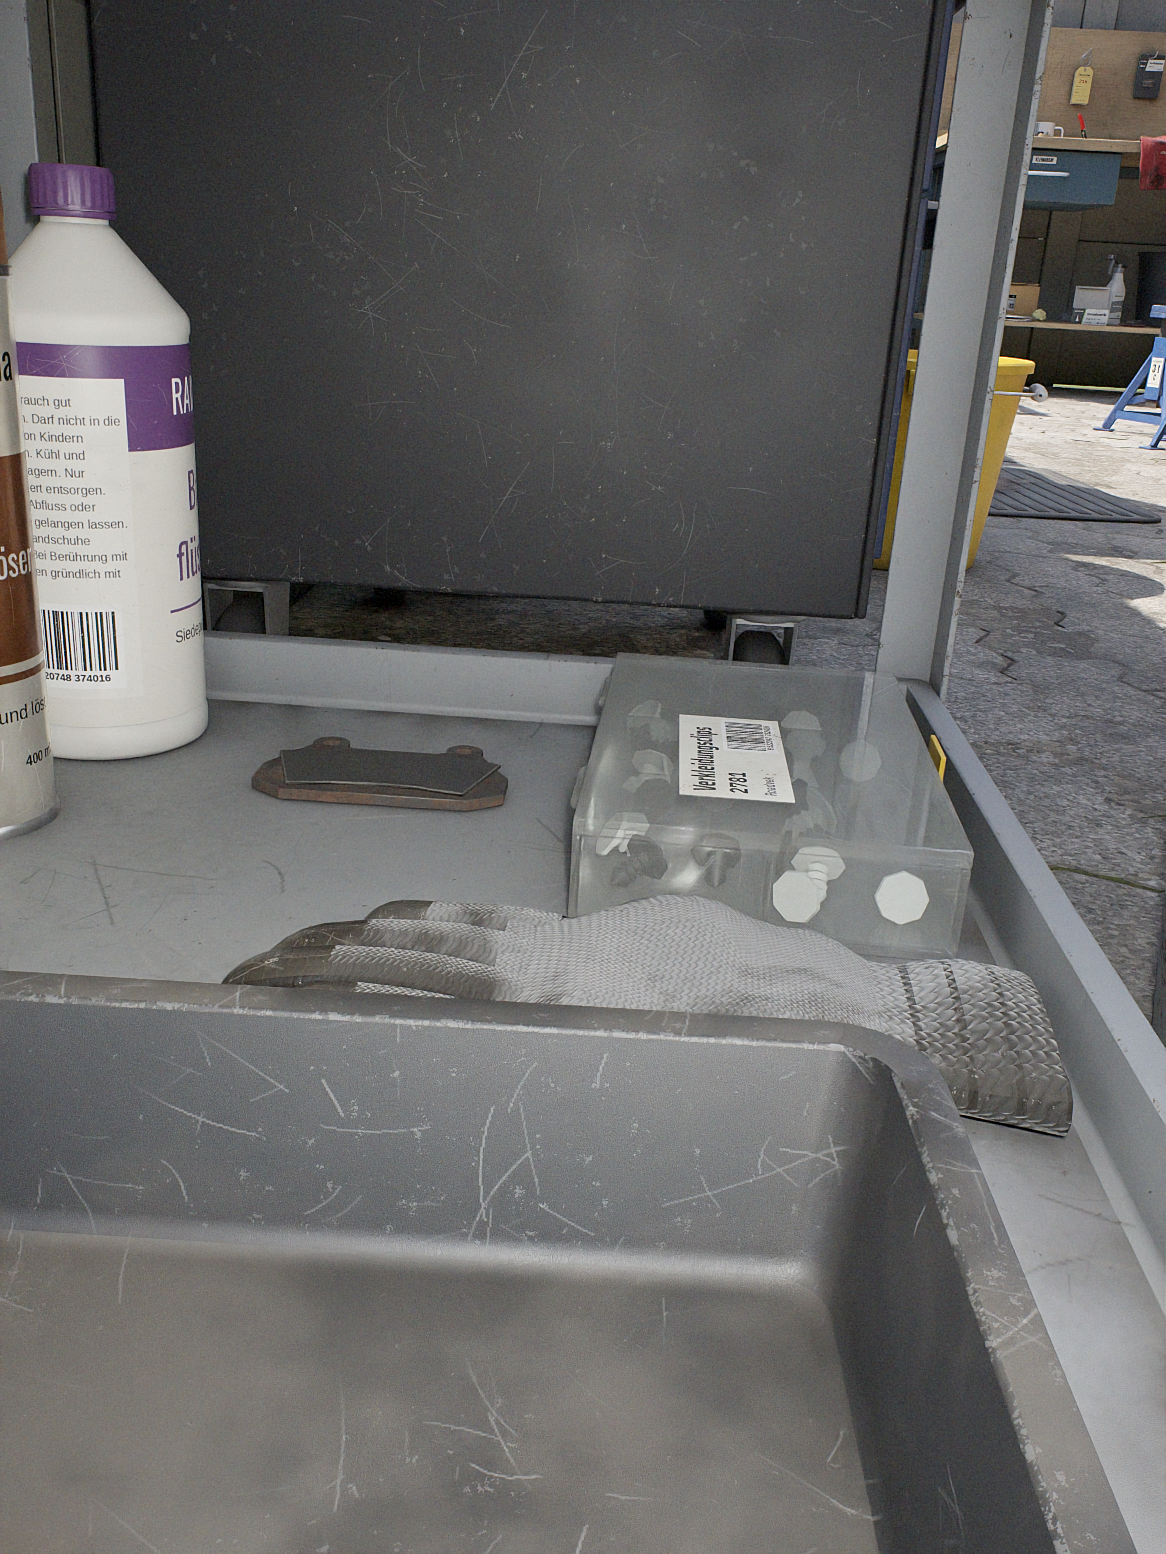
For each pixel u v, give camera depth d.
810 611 0.793
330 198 0.731
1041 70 0.539
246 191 0.733
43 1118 0.289
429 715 0.660
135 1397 0.255
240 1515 0.232
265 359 0.763
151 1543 0.226
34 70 0.757
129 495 0.545
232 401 0.772
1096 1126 0.355
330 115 0.717
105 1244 0.292
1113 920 0.788
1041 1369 0.199
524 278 0.739
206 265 0.747
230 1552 0.225
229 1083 0.286
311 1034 0.283
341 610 1.389
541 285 0.740
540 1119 0.286
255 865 0.488
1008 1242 0.225
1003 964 0.445
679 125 0.708
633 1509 0.237
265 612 0.868
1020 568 1.789
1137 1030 0.350
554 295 0.741
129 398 0.533
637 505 0.778
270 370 0.765
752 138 0.707
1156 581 1.756
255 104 0.717
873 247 0.722
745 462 0.766
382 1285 0.286
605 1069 0.283
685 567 0.789
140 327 0.528
